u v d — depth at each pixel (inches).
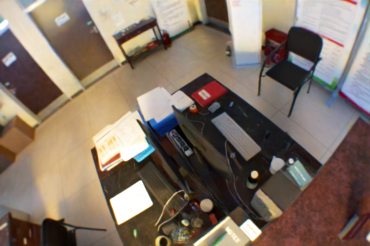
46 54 106.98
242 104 56.84
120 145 50.24
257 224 35.30
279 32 92.77
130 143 49.62
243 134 49.49
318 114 78.17
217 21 151.12
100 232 68.68
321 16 61.63
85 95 139.19
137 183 48.71
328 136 70.10
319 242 25.84
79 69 135.51
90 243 65.92
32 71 111.15
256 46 98.14
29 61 105.53
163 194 44.24
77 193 83.87
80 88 140.06
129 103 116.79
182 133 55.70
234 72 110.57
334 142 67.52
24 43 92.05
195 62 126.63
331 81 76.99
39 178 96.63
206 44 138.88
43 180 94.78
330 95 81.58
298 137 74.46
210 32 150.57
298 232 28.47
